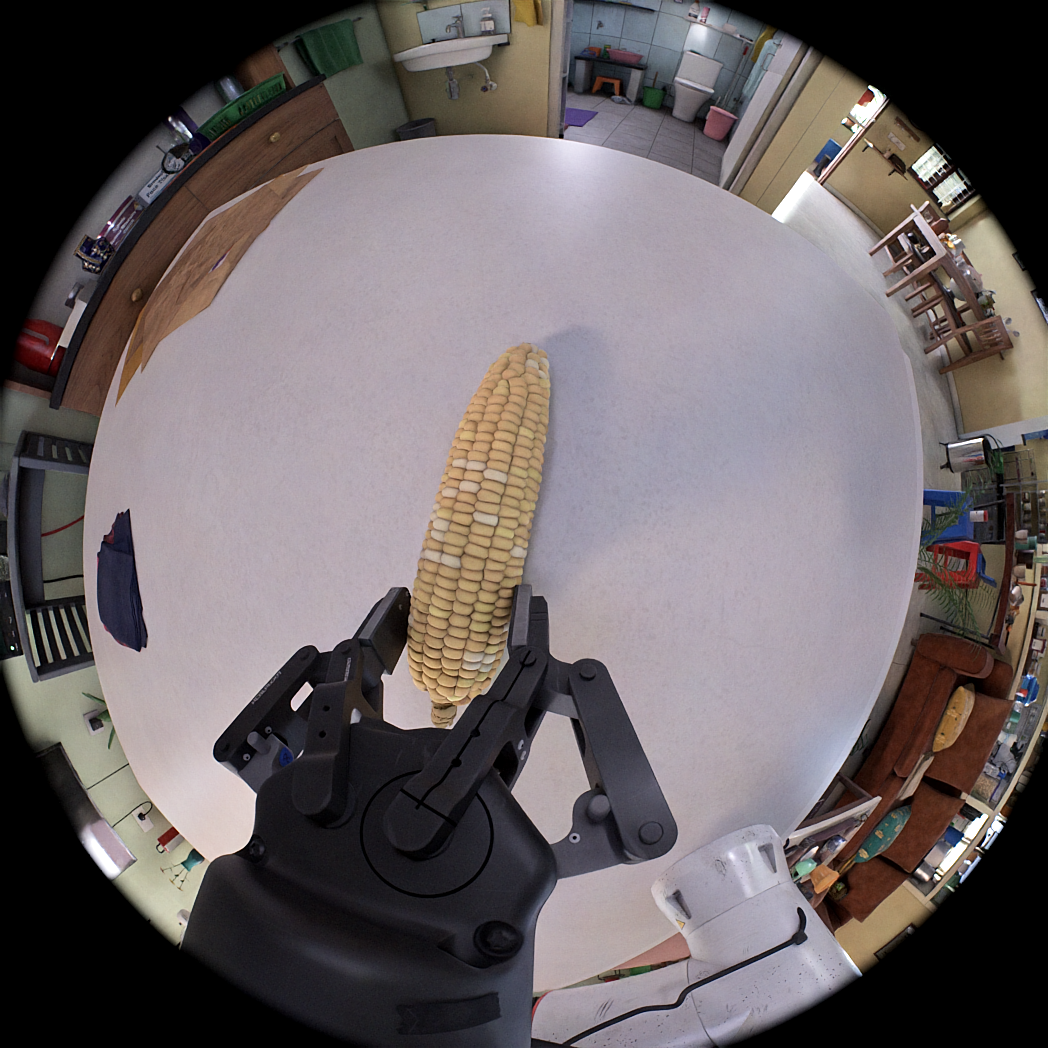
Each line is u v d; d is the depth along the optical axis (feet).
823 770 0.513
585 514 0.515
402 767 0.184
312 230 0.518
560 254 0.520
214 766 0.499
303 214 0.519
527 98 1.646
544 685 0.276
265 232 0.518
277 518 0.511
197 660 0.505
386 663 0.348
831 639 0.516
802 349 0.522
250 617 0.508
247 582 0.509
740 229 0.526
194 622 0.506
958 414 2.799
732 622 0.515
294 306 0.515
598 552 0.515
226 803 0.496
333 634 0.510
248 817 0.497
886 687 2.876
